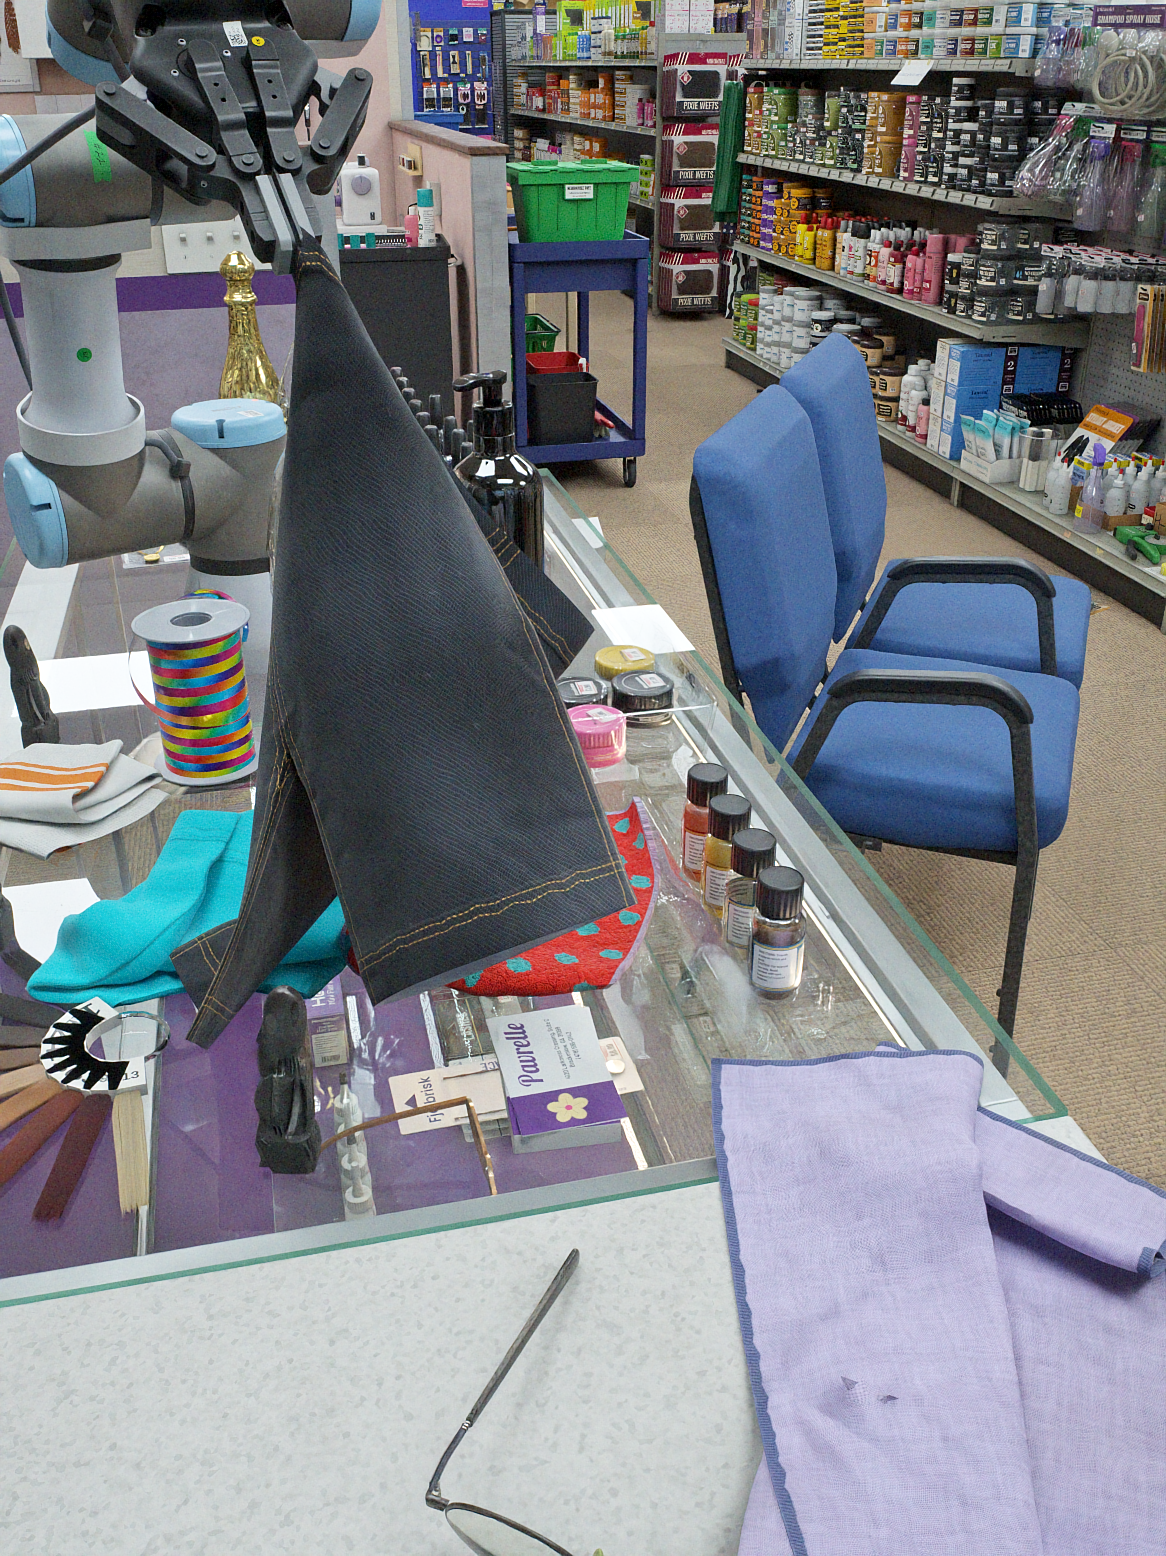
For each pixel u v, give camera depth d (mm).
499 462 1034
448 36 14614
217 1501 477
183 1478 485
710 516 1835
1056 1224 557
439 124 7632
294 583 607
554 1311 552
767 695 1979
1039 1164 622
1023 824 1850
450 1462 492
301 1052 597
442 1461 465
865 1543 436
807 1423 488
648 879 833
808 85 6239
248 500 1078
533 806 613
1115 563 3770
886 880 2547
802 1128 626
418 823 603
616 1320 548
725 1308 553
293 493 596
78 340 940
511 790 609
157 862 805
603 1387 520
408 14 5789
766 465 1912
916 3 4560
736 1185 612
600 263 4489
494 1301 557
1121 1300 552
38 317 930
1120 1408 507
